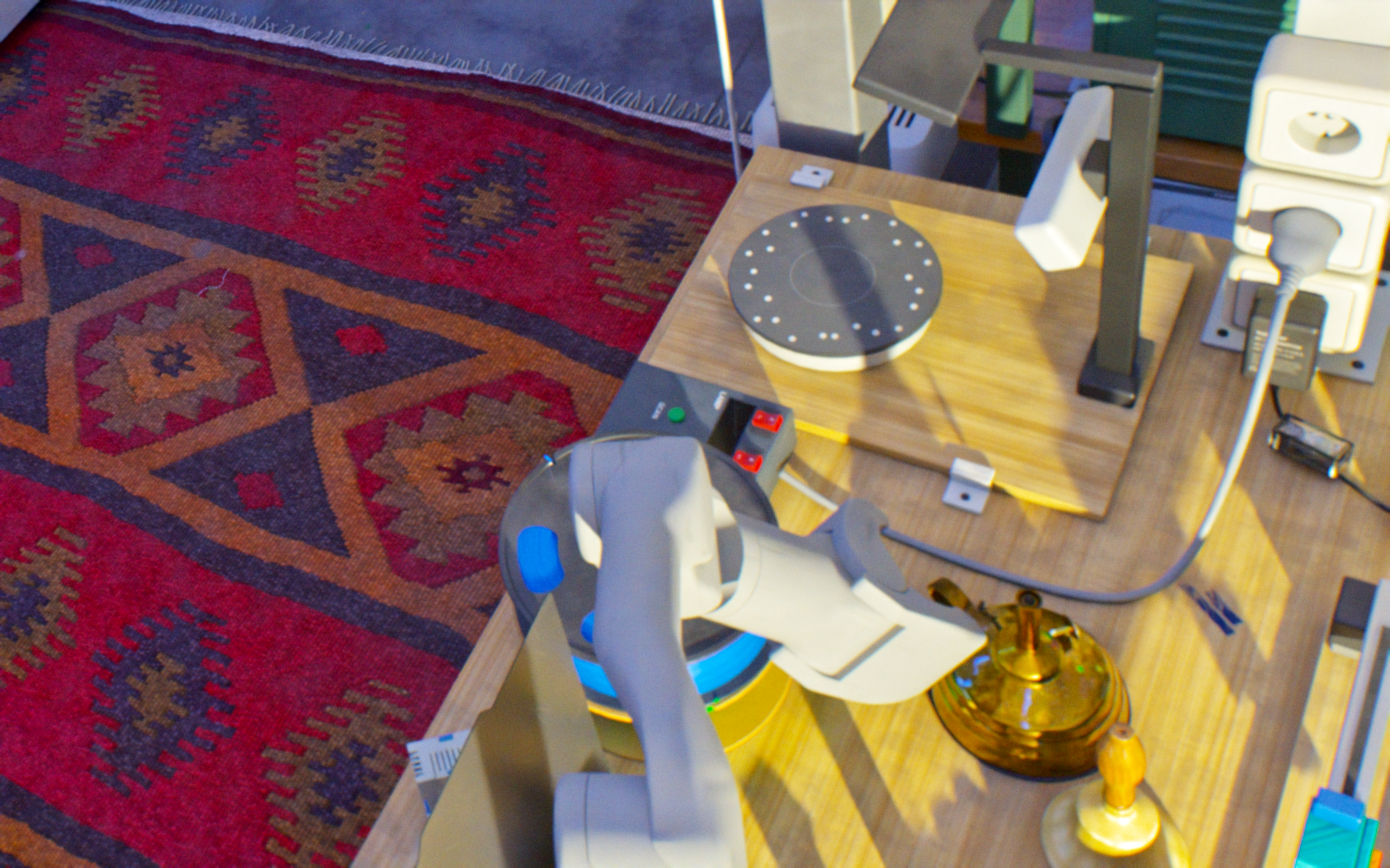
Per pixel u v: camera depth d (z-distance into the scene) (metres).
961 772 1.090
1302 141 1.059
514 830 1.010
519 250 2.548
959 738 1.099
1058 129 1.153
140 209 2.939
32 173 3.130
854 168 1.494
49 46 3.424
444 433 2.346
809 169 1.505
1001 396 1.265
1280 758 1.030
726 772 0.679
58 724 2.219
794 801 1.113
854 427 1.290
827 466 1.286
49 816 2.123
